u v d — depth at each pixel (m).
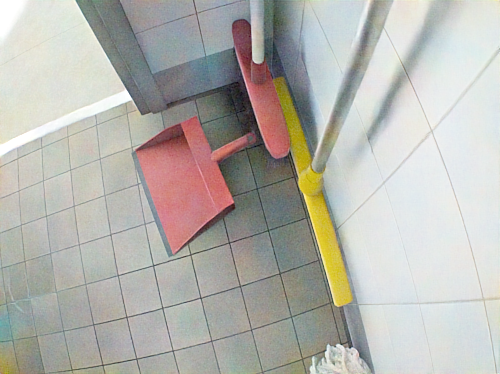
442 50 0.246
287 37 0.727
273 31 0.837
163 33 0.745
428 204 0.338
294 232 0.903
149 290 0.886
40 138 1.022
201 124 0.995
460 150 0.260
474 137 0.236
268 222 0.913
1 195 0.983
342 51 0.463
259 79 0.697
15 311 0.885
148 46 0.767
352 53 0.319
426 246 0.359
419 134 0.325
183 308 0.870
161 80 0.899
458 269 0.297
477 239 0.257
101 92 1.046
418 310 0.406
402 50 0.311
